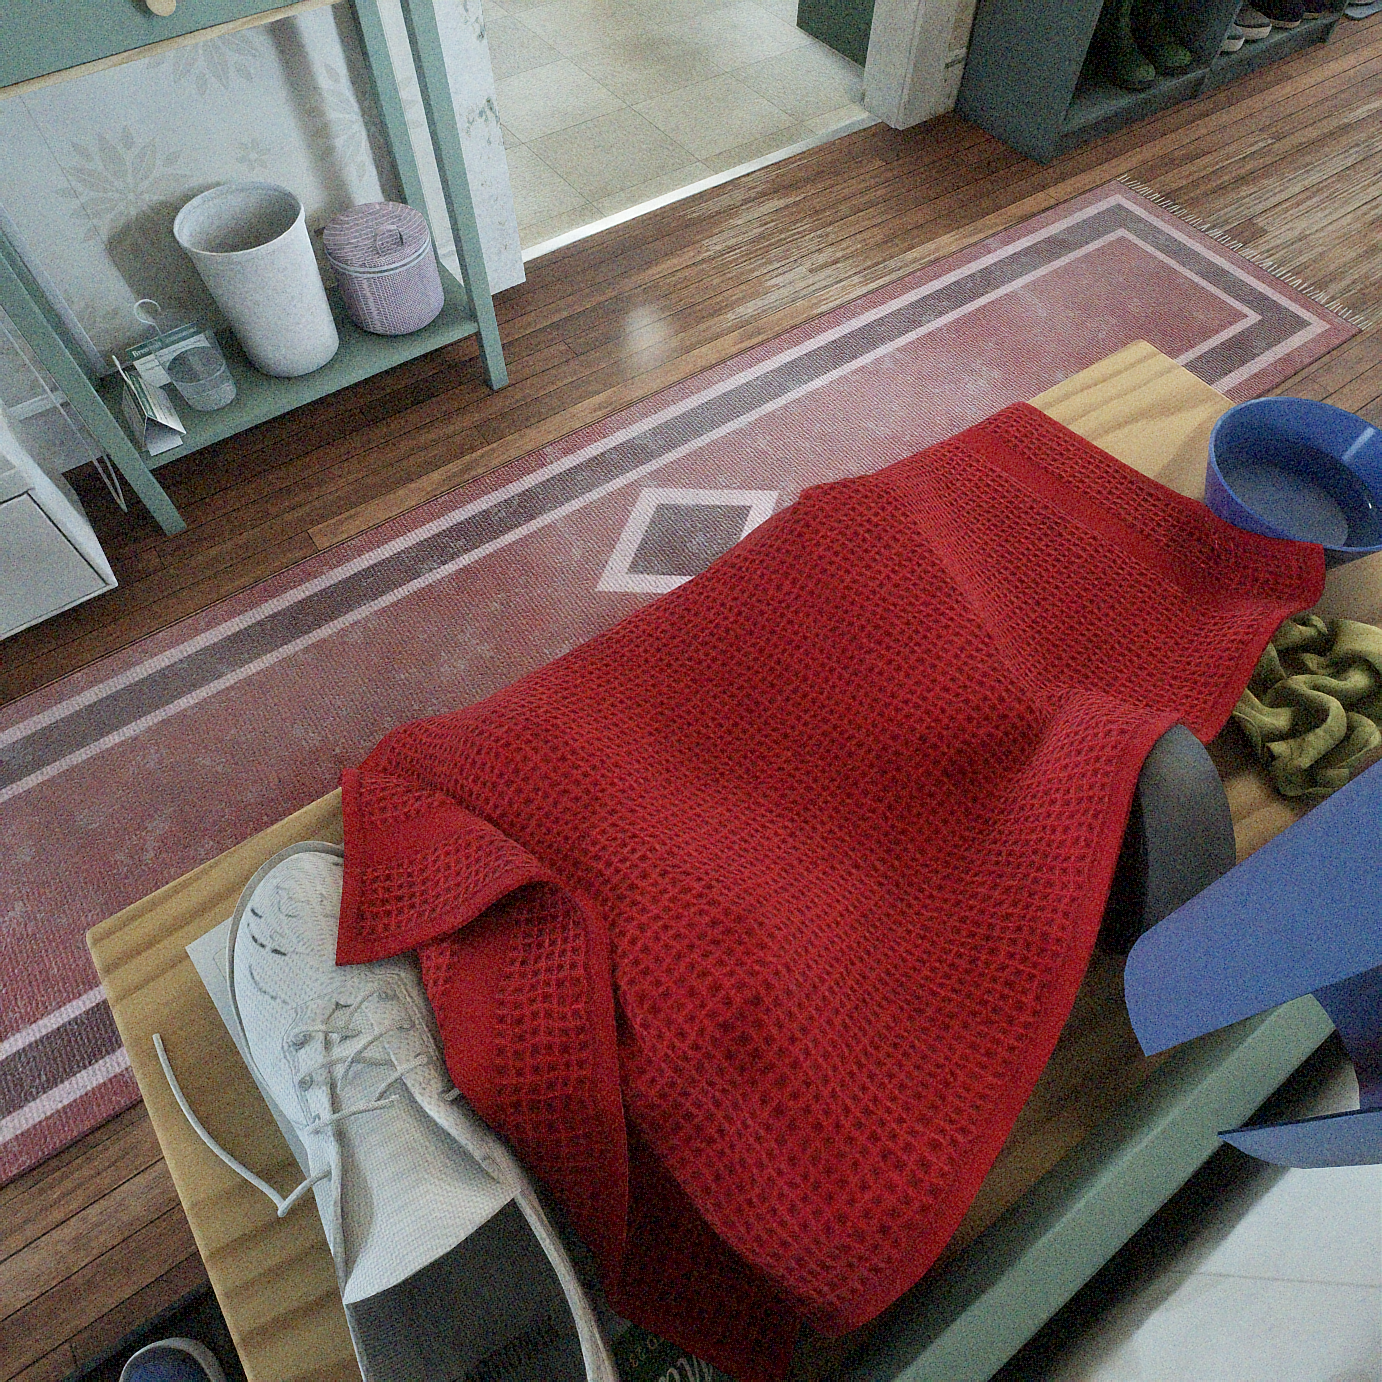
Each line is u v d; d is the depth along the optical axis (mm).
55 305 1414
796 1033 301
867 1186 281
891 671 427
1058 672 476
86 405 1295
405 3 1179
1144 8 2200
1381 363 1785
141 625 1436
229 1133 363
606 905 333
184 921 408
